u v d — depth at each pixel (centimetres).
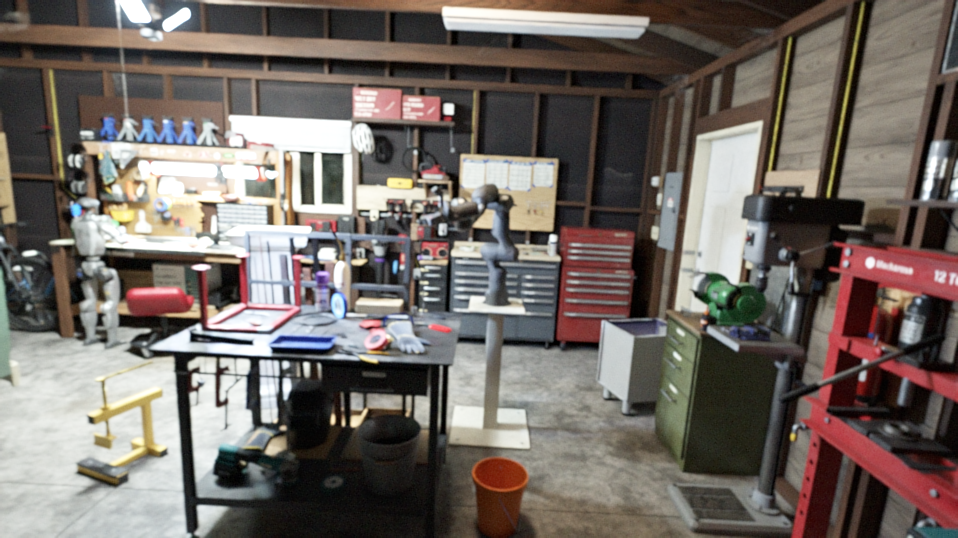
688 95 425.8
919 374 143.9
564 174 497.4
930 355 142.9
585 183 498.8
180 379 193.3
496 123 488.8
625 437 312.4
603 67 404.7
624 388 337.7
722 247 355.8
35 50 480.9
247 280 243.6
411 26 472.8
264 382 327.6
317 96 485.9
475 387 377.9
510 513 213.6
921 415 189.2
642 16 284.7
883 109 214.9
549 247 476.2
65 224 506.8
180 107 480.2
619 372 343.5
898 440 151.1
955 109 175.0
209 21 473.7
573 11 284.6
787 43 278.5
